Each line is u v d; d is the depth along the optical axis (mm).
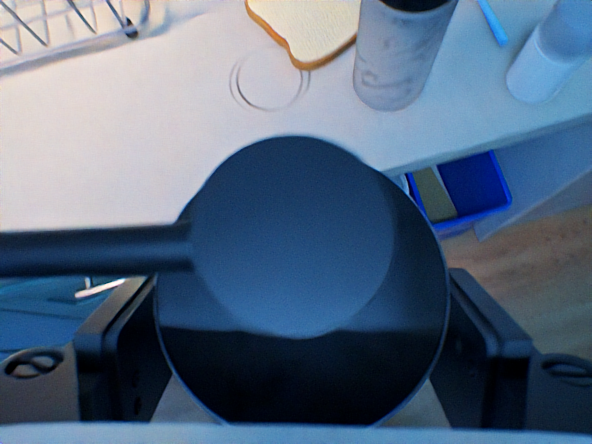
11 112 487
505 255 1300
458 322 102
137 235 57
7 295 600
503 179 1046
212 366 103
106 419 89
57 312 772
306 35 468
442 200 1335
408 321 103
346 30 466
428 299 104
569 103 445
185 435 54
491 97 452
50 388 74
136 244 57
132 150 466
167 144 465
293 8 477
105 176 461
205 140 463
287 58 479
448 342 109
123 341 92
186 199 449
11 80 496
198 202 52
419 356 101
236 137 461
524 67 417
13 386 74
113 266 58
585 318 1245
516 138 456
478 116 448
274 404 100
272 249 50
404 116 454
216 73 480
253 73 477
